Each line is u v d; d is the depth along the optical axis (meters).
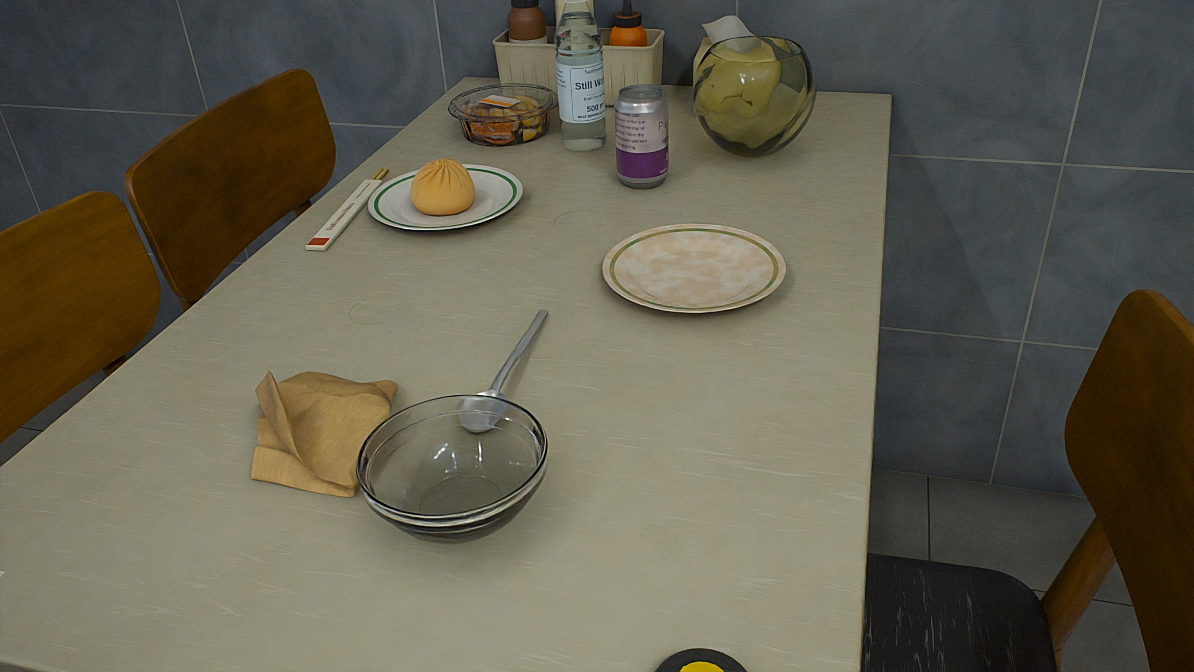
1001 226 1.528
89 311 1.138
